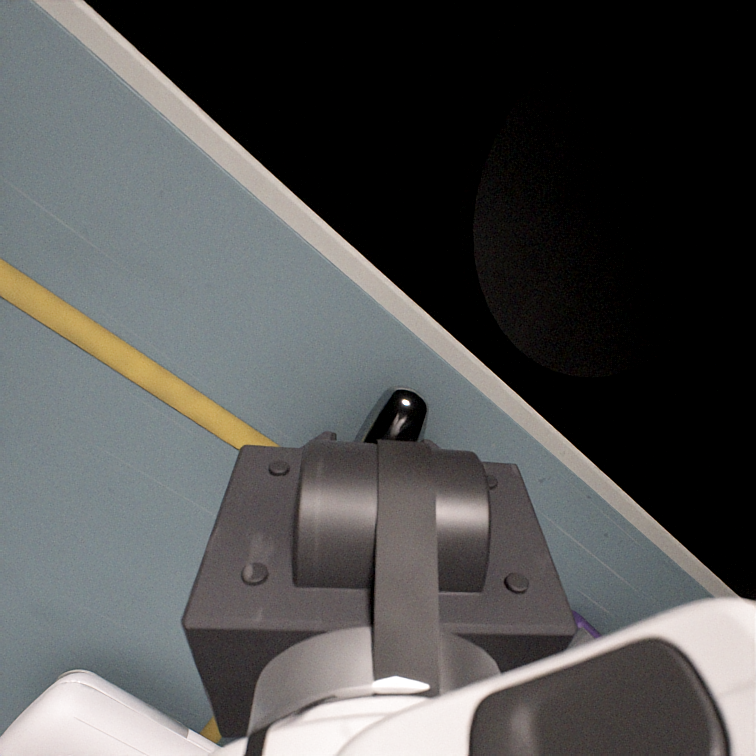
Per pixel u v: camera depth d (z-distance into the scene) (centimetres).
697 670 5.6
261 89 74.9
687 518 120.1
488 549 11.4
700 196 45.4
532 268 45.9
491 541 13.2
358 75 75.8
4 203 16.3
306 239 18.2
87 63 15.2
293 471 14.2
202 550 22.5
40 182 16.2
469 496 11.4
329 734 7.6
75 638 23.4
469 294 47.2
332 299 18.9
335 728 7.6
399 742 6.9
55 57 15.0
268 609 10.6
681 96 42.0
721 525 122.5
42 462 19.8
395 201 83.4
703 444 112.0
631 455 110.6
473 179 42.8
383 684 9.4
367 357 20.0
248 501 13.0
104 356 18.5
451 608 11.3
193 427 20.1
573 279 46.8
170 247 17.4
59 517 20.9
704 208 45.9
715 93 42.3
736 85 83.6
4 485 20.0
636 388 104.0
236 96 74.8
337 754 7.1
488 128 41.6
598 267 46.6
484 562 11.4
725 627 5.6
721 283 49.2
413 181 82.6
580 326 48.8
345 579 11.1
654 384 104.2
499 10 75.0
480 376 21.2
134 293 17.8
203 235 17.4
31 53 14.9
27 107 15.4
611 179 43.6
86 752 21.1
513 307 47.2
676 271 47.9
